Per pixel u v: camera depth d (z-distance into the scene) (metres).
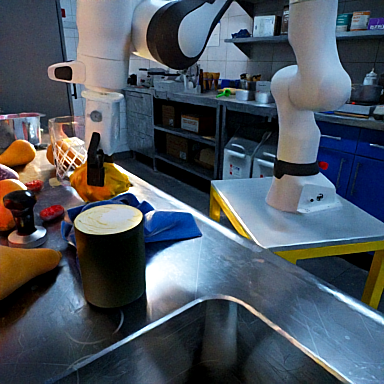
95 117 0.547
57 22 1.472
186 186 3.219
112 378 0.340
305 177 0.873
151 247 0.504
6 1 1.331
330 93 0.718
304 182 0.869
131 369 0.354
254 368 0.399
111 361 0.332
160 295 0.401
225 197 0.990
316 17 0.717
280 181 0.900
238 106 2.366
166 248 0.502
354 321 0.365
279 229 0.804
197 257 0.480
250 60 3.033
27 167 0.867
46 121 1.578
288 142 0.852
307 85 0.749
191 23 0.481
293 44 0.766
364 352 0.326
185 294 0.403
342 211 0.909
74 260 0.468
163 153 3.618
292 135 0.840
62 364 0.308
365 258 2.071
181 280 0.429
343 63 2.367
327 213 0.895
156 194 0.704
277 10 2.691
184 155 3.320
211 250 0.499
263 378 0.389
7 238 0.522
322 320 0.366
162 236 0.528
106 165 0.632
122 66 0.530
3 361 0.310
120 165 3.831
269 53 2.850
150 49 0.512
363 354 0.324
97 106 0.538
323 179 0.902
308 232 0.792
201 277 0.436
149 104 3.409
